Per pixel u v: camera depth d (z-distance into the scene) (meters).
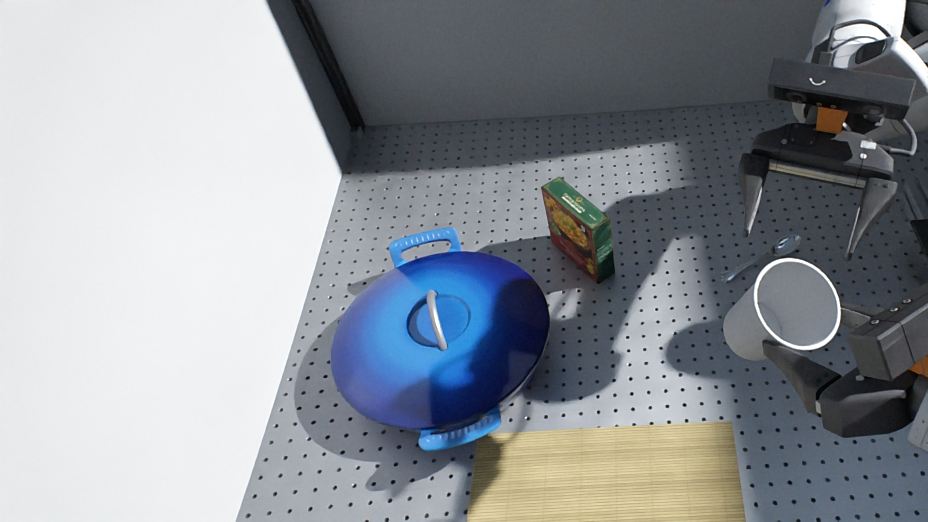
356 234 1.192
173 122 0.827
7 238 0.626
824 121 0.643
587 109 1.383
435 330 0.920
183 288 0.815
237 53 0.975
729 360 1.015
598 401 0.976
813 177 0.658
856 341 0.422
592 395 0.983
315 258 1.151
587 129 1.361
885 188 0.625
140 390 0.740
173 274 0.800
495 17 1.218
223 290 0.889
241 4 1.001
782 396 0.975
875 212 0.617
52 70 0.689
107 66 0.746
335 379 0.931
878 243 1.154
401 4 1.189
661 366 1.011
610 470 0.908
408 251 1.165
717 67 1.332
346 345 0.953
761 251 1.149
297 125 1.129
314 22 1.184
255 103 1.007
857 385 0.472
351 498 0.898
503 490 0.895
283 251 1.047
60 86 0.692
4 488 0.615
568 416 0.963
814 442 0.931
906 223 1.181
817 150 0.646
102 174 0.719
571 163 1.299
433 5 1.194
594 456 0.921
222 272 0.890
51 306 0.653
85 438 0.677
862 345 0.420
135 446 0.730
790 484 0.905
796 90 0.611
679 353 1.024
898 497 0.883
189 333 0.819
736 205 1.219
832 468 0.908
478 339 0.936
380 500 0.895
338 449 0.941
